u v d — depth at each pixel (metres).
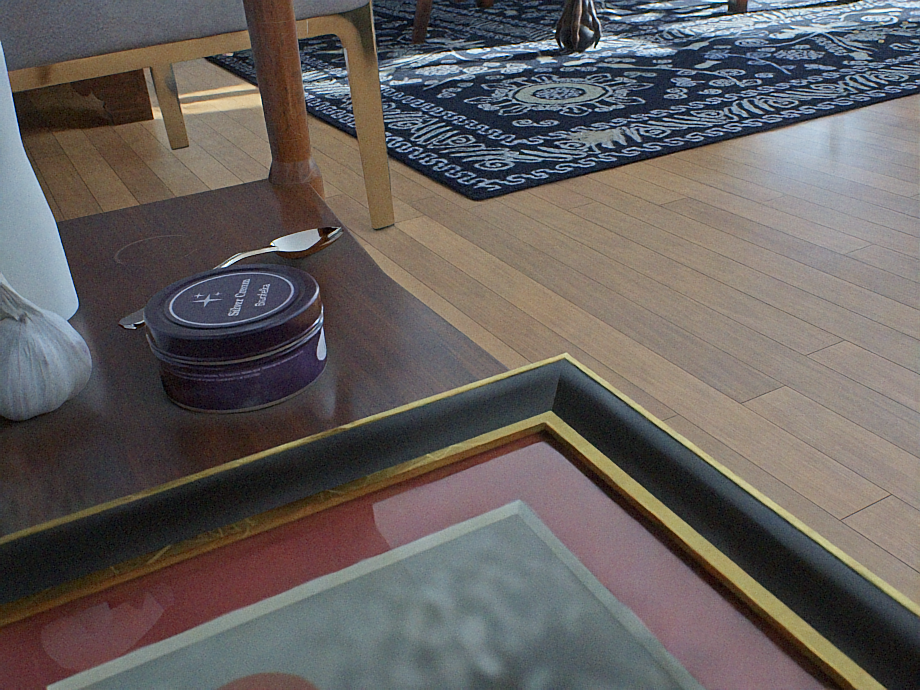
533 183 1.399
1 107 0.434
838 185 1.324
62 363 0.390
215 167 1.602
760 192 1.318
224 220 0.619
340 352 0.439
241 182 1.515
